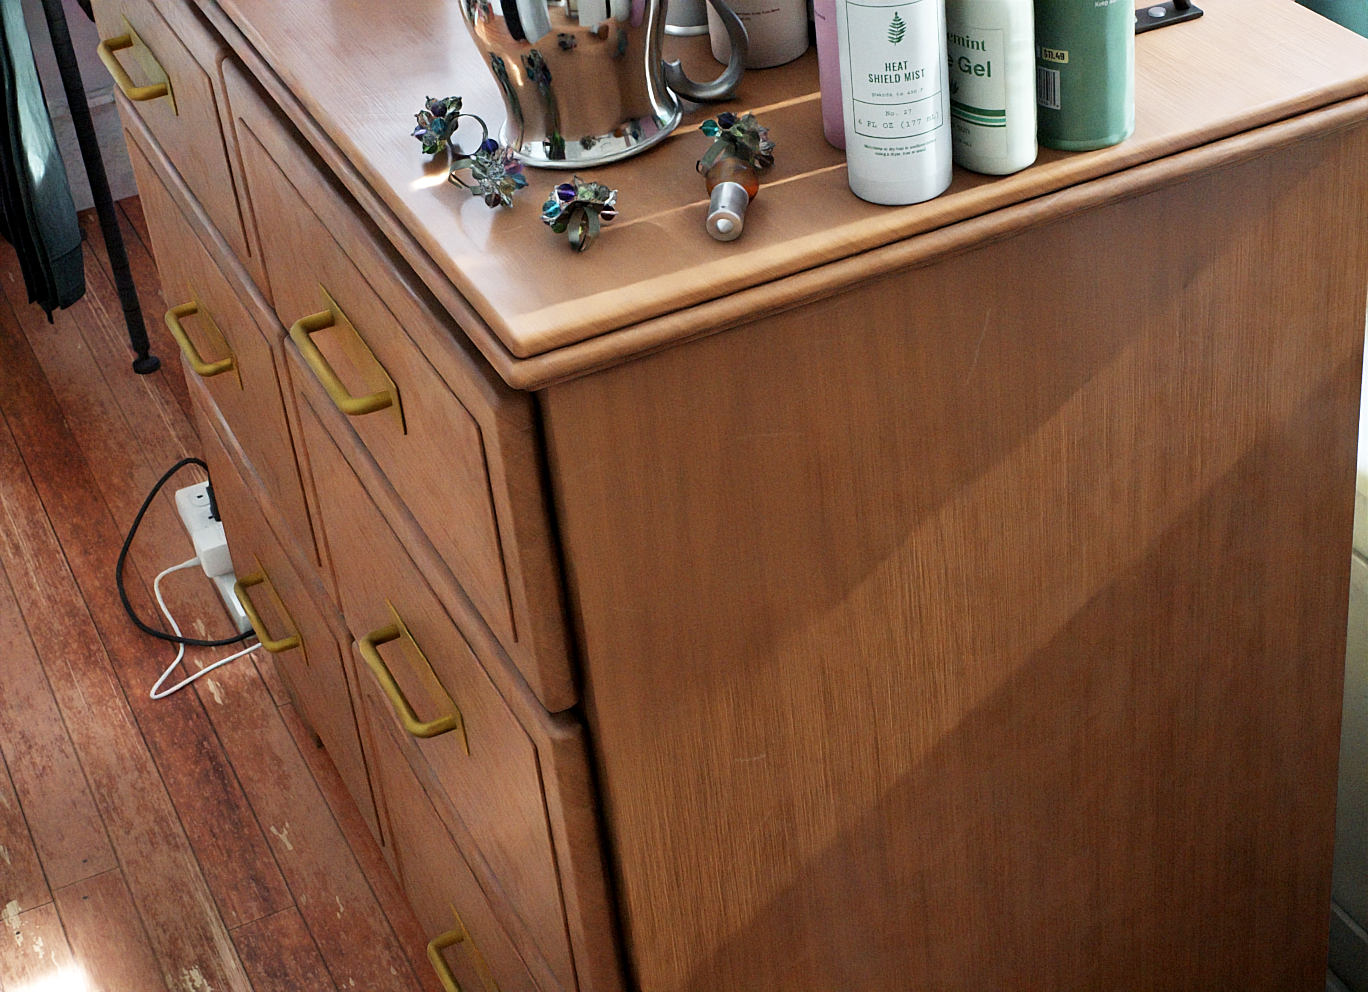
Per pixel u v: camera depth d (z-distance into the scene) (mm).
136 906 1915
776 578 1116
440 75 1206
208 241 1619
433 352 1099
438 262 1053
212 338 1720
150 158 1751
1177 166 1071
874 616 1153
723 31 1167
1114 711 1255
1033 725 1234
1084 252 1100
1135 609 1225
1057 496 1165
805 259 1017
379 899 1892
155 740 2089
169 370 2626
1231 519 1223
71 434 2534
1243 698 1293
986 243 1057
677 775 1148
